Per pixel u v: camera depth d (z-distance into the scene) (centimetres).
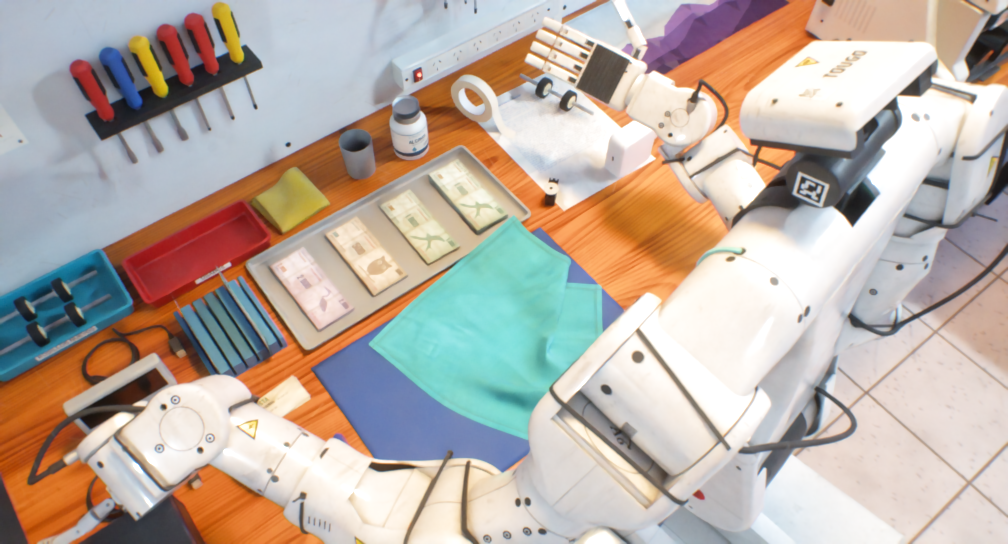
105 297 115.8
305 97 129.3
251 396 78.5
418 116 129.1
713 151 106.4
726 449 57.6
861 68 57.3
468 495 73.0
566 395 61.1
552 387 62.2
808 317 61.1
